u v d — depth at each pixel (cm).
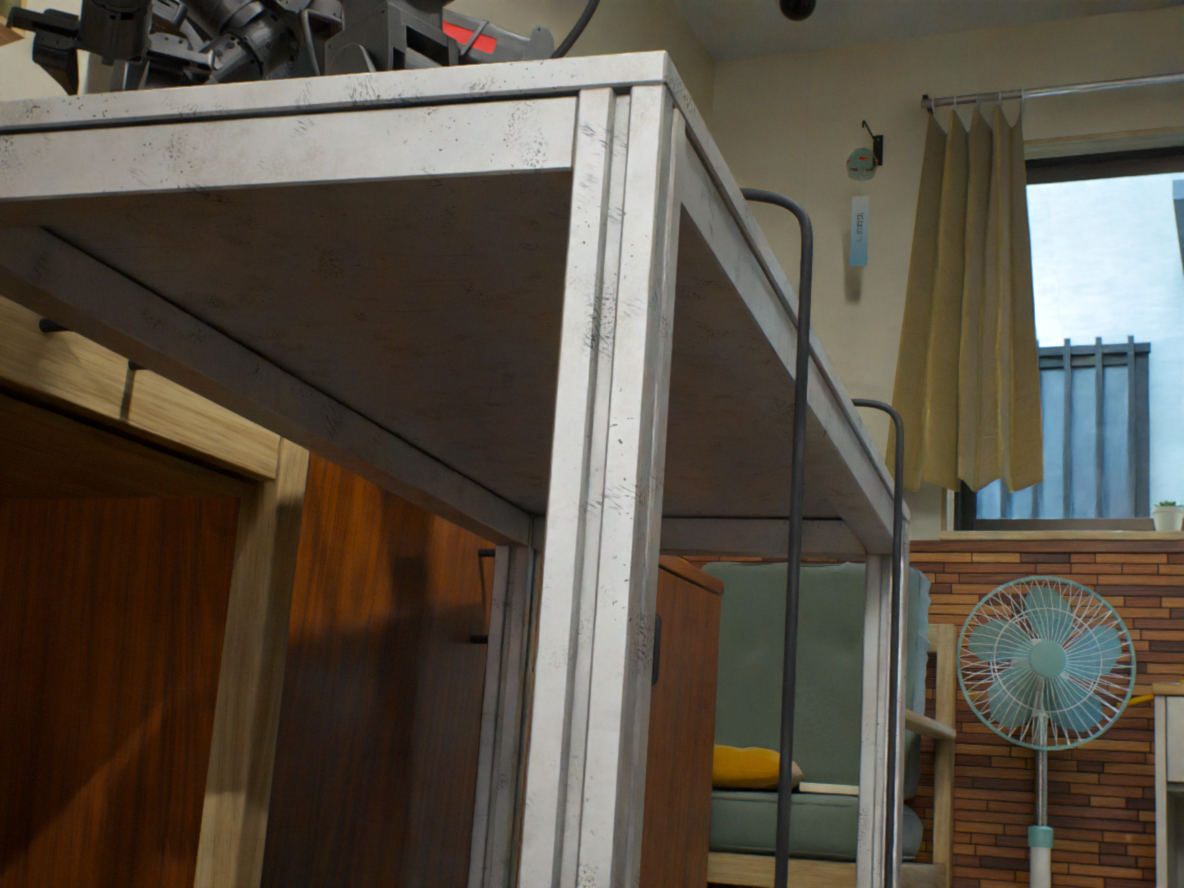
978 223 356.8
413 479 144.3
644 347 66.7
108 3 129.5
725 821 292.5
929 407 342.1
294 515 137.5
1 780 154.0
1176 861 315.6
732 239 83.6
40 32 135.1
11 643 157.5
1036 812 307.4
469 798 179.0
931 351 345.7
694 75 390.7
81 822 149.3
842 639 335.7
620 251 68.1
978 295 353.6
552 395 123.9
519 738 171.6
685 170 73.7
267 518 135.4
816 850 285.8
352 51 97.3
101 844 147.8
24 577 158.8
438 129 72.4
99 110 78.0
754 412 124.6
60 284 94.6
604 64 70.4
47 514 159.6
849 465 125.1
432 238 90.9
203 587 150.3
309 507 150.1
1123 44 366.3
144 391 119.8
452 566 176.5
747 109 399.7
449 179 72.0
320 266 97.1
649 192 68.3
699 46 394.9
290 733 146.3
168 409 122.4
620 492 65.4
